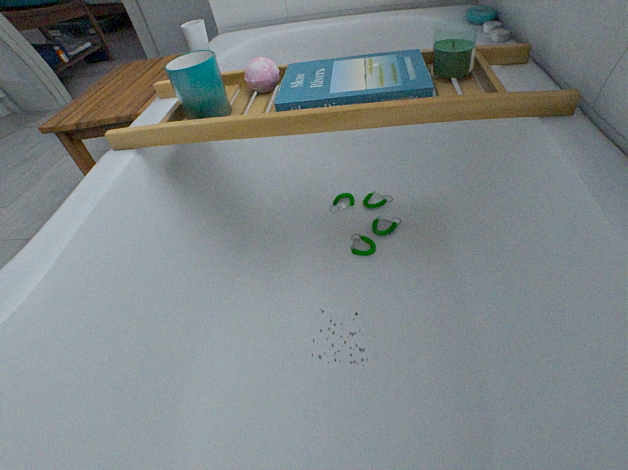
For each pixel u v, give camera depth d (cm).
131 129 55.3
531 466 44.7
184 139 55.4
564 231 41.5
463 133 82.4
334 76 56.1
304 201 100.3
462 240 77.7
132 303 53.9
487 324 62.4
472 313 66.9
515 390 51.0
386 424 57.0
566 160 41.4
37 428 38.1
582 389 36.9
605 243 33.9
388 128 105.2
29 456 37.9
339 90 52.2
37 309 38.6
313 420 59.1
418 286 74.7
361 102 51.0
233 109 59.9
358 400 60.4
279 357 67.9
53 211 139.4
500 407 53.4
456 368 61.3
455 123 86.6
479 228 71.0
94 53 296.8
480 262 68.8
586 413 36.3
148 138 55.8
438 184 93.6
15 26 222.7
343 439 56.3
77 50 270.4
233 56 89.5
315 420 59.1
